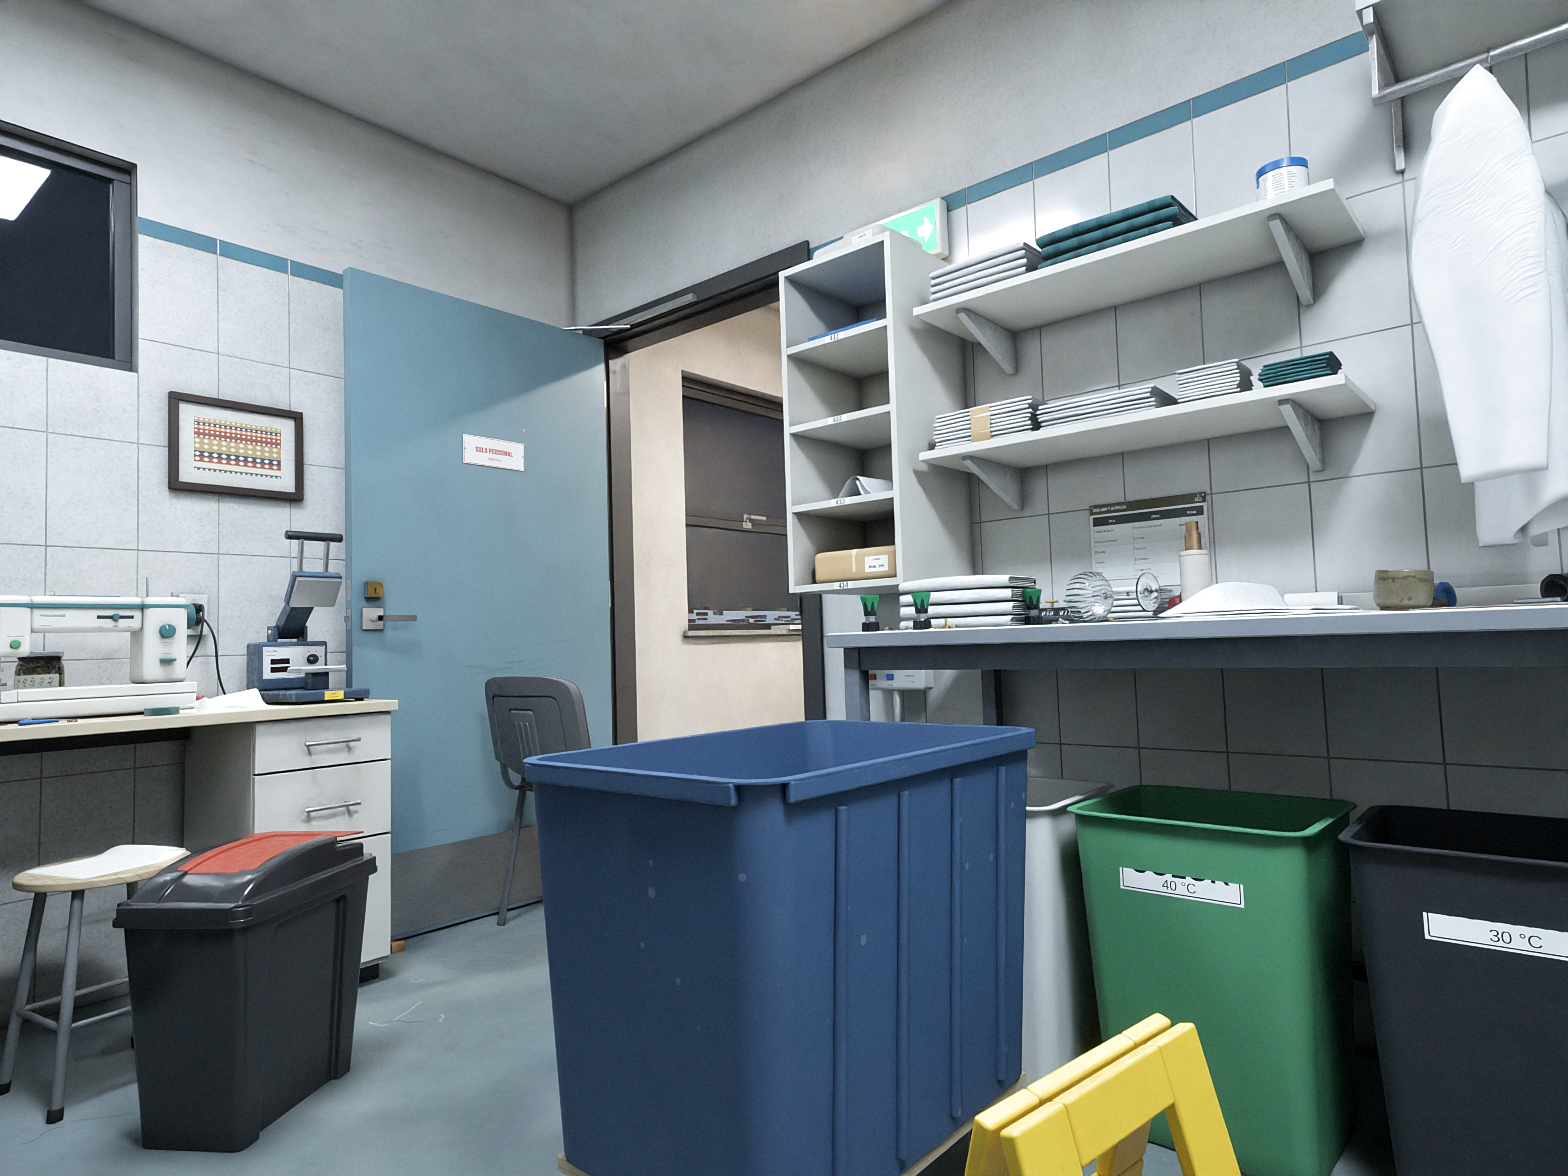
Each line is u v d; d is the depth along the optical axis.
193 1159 1.703
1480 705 1.872
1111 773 2.341
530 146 3.396
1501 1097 1.316
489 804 3.178
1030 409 2.216
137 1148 1.752
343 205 3.143
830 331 2.761
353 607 2.872
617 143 3.391
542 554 3.403
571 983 1.333
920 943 1.336
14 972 2.389
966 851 1.438
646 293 3.540
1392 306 1.985
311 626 2.973
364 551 2.909
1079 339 2.424
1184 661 1.585
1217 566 2.192
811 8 2.714
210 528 2.776
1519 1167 1.306
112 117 2.668
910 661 1.939
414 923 2.955
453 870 3.064
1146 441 2.214
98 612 2.292
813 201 3.017
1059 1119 0.531
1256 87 2.169
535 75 2.986
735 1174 1.130
